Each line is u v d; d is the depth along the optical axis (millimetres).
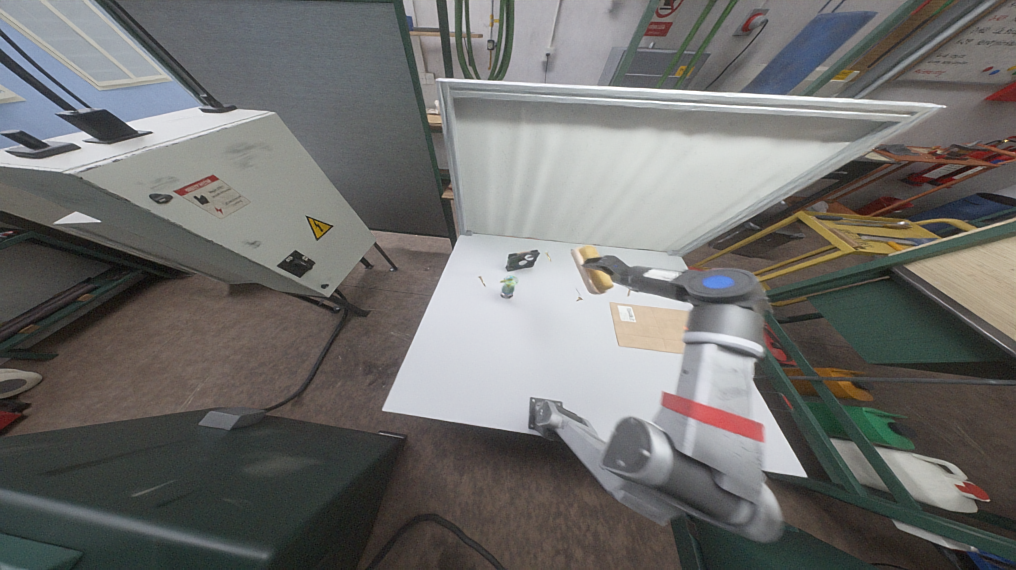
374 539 826
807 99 403
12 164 411
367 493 681
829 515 895
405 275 1701
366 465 672
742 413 175
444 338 643
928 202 2306
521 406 532
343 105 870
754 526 147
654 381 577
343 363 1250
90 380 1162
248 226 683
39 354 1190
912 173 2058
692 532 786
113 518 377
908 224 1013
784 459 477
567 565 796
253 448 675
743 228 1755
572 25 1501
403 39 661
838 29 537
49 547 345
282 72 792
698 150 533
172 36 737
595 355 620
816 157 515
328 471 609
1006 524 717
